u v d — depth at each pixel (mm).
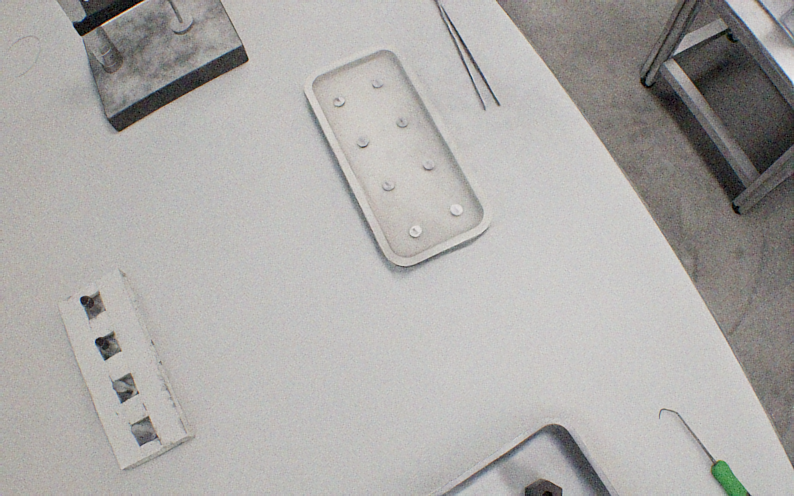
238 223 573
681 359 538
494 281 558
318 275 560
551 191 581
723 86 1643
